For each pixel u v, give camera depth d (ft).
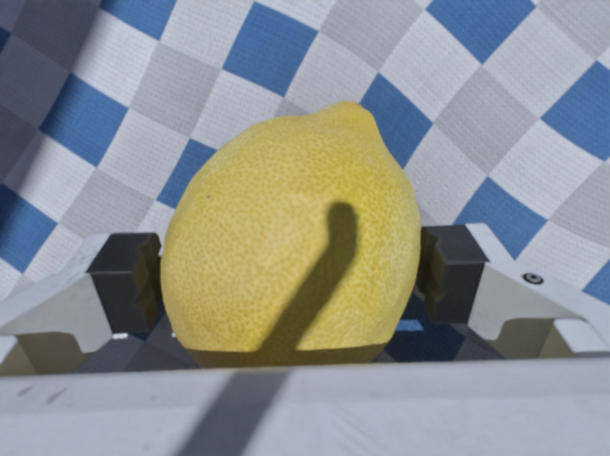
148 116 0.431
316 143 0.262
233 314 0.242
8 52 0.435
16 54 0.434
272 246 0.236
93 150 0.438
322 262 0.238
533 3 0.399
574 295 0.241
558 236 0.416
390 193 0.266
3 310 0.235
